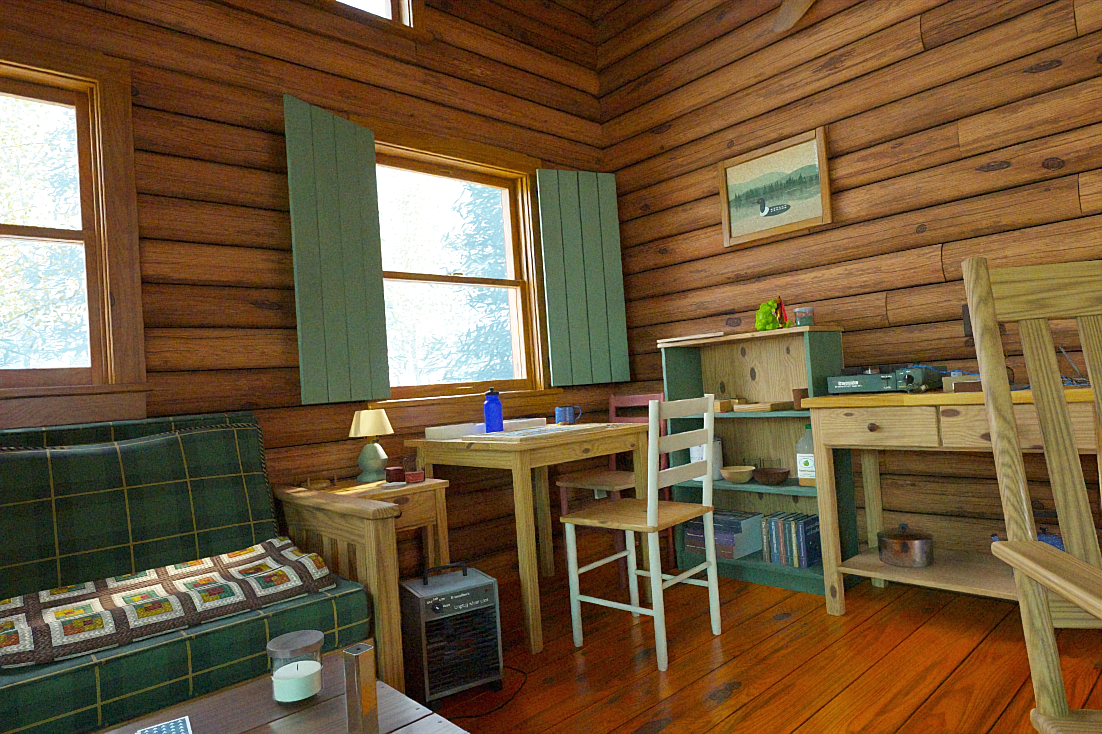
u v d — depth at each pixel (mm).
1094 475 2238
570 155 3643
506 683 2065
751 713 1776
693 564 3101
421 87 3019
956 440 2097
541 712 1862
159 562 1838
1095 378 983
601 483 3035
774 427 3069
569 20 3703
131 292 2170
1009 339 2399
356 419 2528
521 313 3388
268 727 959
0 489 1688
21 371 2021
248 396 2422
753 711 1785
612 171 3823
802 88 2948
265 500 2107
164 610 1469
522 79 3432
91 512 1773
